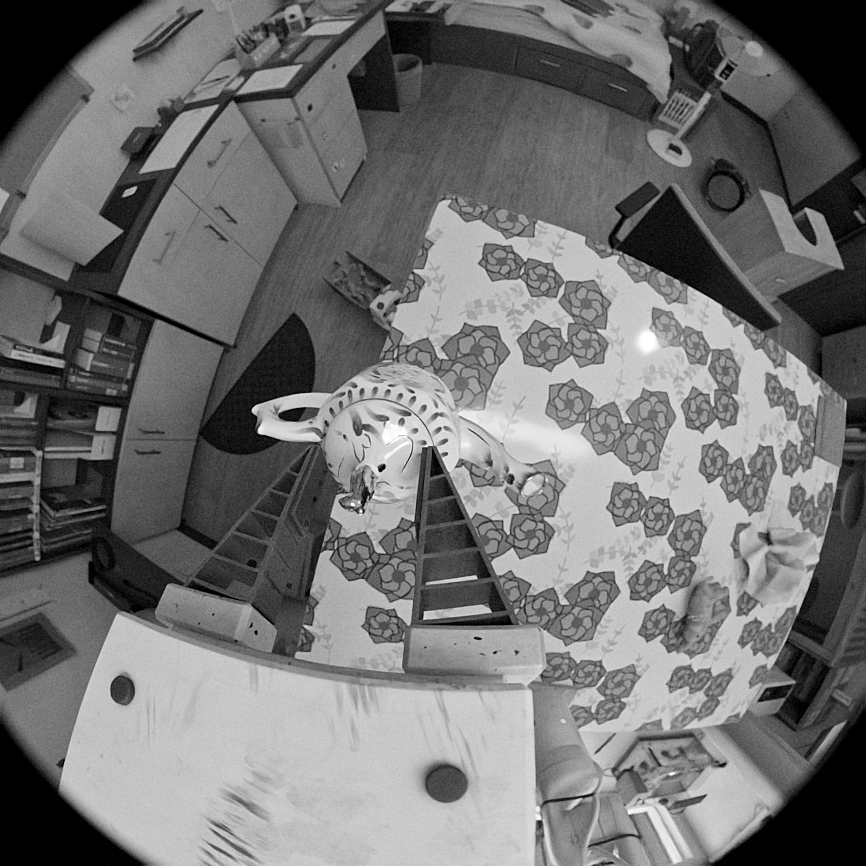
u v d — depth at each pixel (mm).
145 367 975
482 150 1441
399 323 537
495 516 523
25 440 564
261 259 1364
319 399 168
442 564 91
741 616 489
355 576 531
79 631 546
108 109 505
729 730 689
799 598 476
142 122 670
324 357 1451
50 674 364
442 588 81
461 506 100
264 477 1452
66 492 831
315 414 1446
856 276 748
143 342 960
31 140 313
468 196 1438
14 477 522
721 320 508
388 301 1280
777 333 1334
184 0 387
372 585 529
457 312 533
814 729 573
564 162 1419
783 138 1138
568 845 187
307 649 532
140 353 959
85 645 521
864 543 658
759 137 1341
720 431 504
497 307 530
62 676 387
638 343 517
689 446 508
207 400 1469
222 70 743
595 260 523
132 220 697
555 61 1224
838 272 834
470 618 74
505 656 64
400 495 133
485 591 85
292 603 1257
